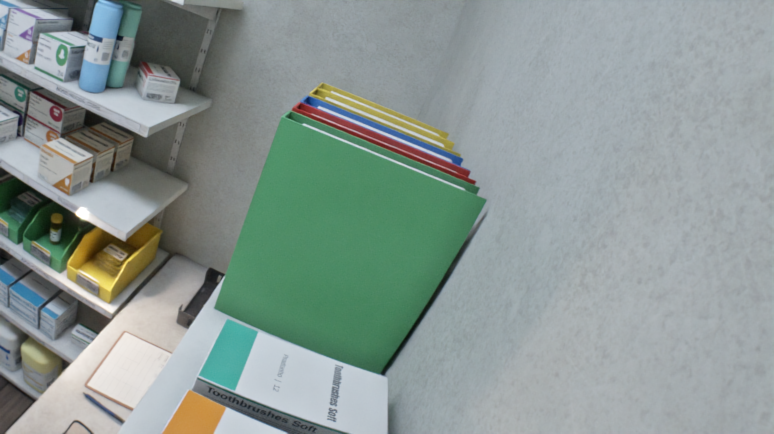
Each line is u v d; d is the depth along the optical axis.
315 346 0.529
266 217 0.501
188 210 1.451
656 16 0.238
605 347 0.180
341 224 0.483
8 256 1.444
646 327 0.158
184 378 0.423
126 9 1.036
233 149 1.364
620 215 0.219
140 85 1.135
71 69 1.022
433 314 0.467
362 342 0.512
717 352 0.110
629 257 0.195
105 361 0.941
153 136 1.420
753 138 0.130
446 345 0.390
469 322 0.366
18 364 1.434
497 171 0.465
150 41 1.349
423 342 0.453
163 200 1.254
